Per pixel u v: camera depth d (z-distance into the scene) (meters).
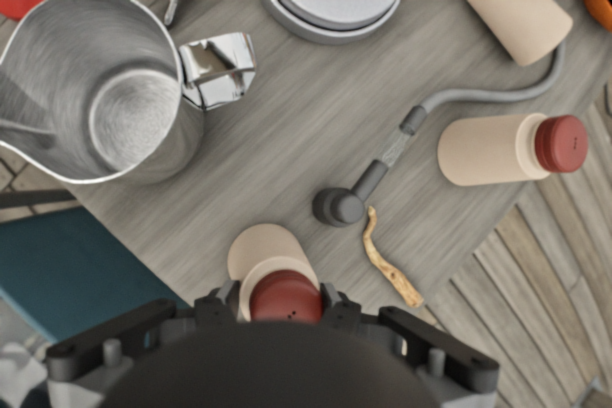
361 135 0.268
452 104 0.284
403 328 0.118
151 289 0.617
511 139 0.211
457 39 0.279
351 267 0.279
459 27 0.278
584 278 1.457
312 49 0.252
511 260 1.311
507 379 1.388
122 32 0.169
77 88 0.197
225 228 0.252
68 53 0.164
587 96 0.323
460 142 0.258
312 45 0.252
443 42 0.276
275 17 0.240
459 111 0.286
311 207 0.266
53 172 0.126
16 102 0.138
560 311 1.421
